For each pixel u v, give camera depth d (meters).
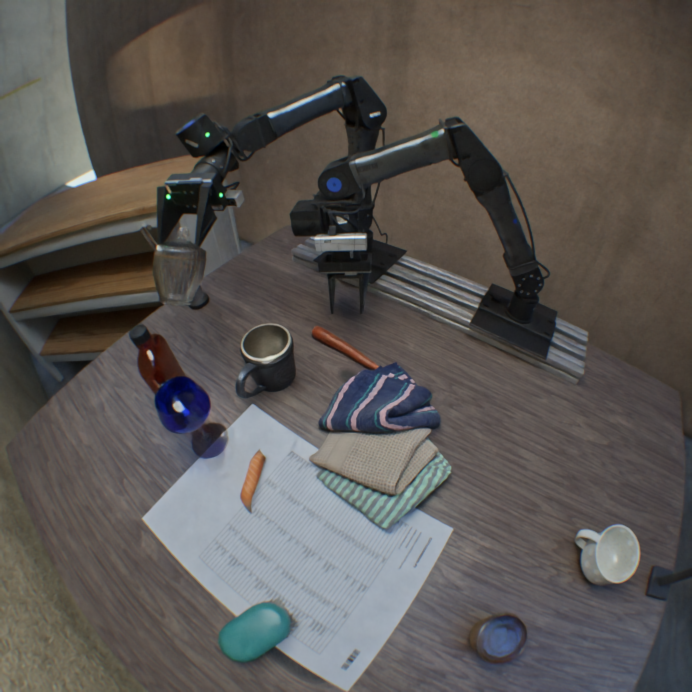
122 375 0.634
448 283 0.824
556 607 0.344
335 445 0.516
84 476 0.463
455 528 0.451
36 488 0.420
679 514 0.403
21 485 0.413
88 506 0.425
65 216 0.899
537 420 0.582
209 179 0.456
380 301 0.814
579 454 0.526
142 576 0.364
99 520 0.412
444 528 0.451
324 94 0.516
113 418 0.557
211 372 0.651
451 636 0.335
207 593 0.366
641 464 0.496
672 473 0.469
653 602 0.299
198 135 0.452
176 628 0.317
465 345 0.717
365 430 0.509
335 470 0.479
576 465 0.511
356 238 0.542
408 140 0.468
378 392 0.586
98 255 1.226
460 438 0.561
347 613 0.364
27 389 1.066
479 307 0.726
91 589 0.323
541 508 0.463
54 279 1.164
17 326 1.087
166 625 0.317
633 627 0.279
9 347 1.137
